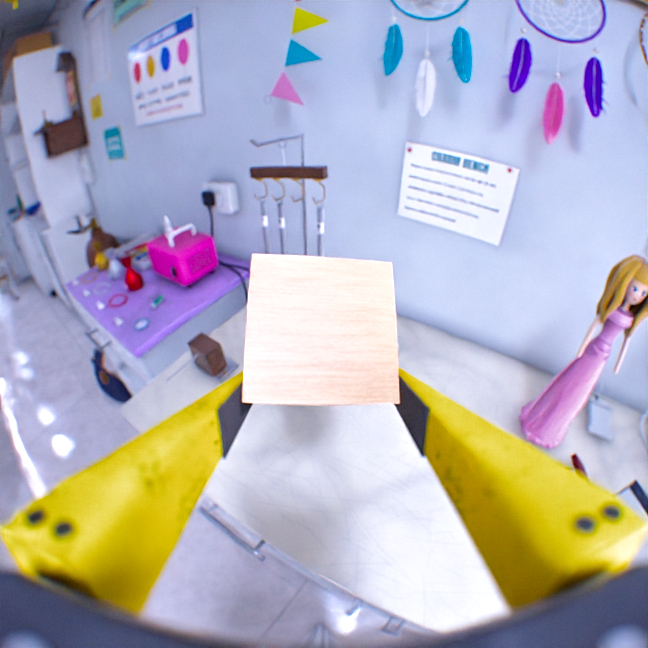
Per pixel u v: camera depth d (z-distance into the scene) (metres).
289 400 0.128
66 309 2.201
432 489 0.420
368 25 0.397
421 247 0.618
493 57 0.335
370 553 0.351
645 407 0.458
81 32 0.722
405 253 0.647
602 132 0.302
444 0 0.307
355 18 0.397
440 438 0.086
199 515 1.093
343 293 0.144
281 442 0.490
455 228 0.550
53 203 1.251
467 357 0.631
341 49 0.451
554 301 0.507
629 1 0.127
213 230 0.964
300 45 0.435
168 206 1.036
